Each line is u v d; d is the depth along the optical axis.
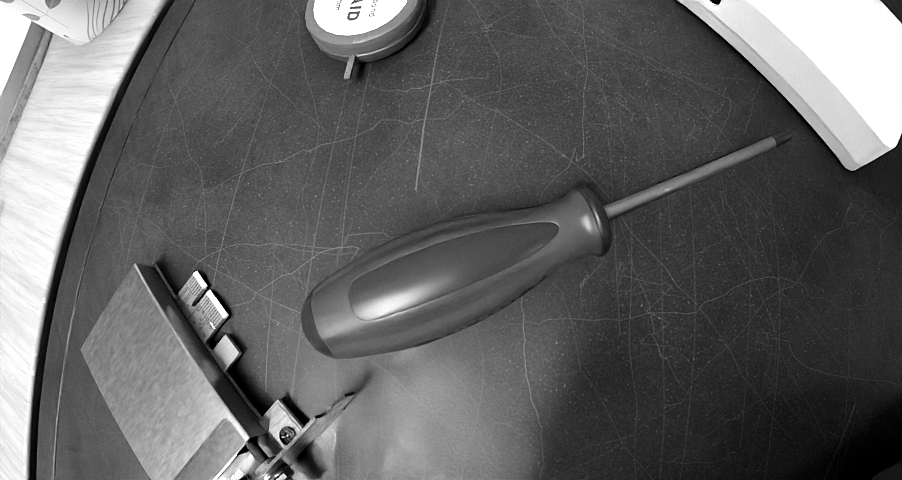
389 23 0.120
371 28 0.121
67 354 0.129
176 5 0.159
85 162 0.149
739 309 0.099
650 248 0.107
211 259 0.126
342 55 0.127
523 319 0.108
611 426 0.099
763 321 0.097
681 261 0.105
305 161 0.127
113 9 0.165
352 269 0.094
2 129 0.163
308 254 0.121
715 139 0.110
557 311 0.107
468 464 0.102
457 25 0.130
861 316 0.091
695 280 0.103
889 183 0.096
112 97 0.155
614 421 0.099
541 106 0.120
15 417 0.128
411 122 0.125
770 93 0.110
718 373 0.097
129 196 0.138
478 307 0.090
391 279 0.088
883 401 0.083
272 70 0.138
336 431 0.109
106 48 0.163
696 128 0.112
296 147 0.129
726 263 0.103
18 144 0.165
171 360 0.107
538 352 0.106
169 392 0.105
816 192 0.101
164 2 0.165
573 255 0.093
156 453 0.102
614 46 0.121
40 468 0.121
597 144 0.115
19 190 0.156
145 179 0.138
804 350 0.093
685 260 0.105
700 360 0.099
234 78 0.140
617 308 0.105
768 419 0.091
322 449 0.108
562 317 0.107
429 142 0.122
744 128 0.109
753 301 0.099
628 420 0.098
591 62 0.121
